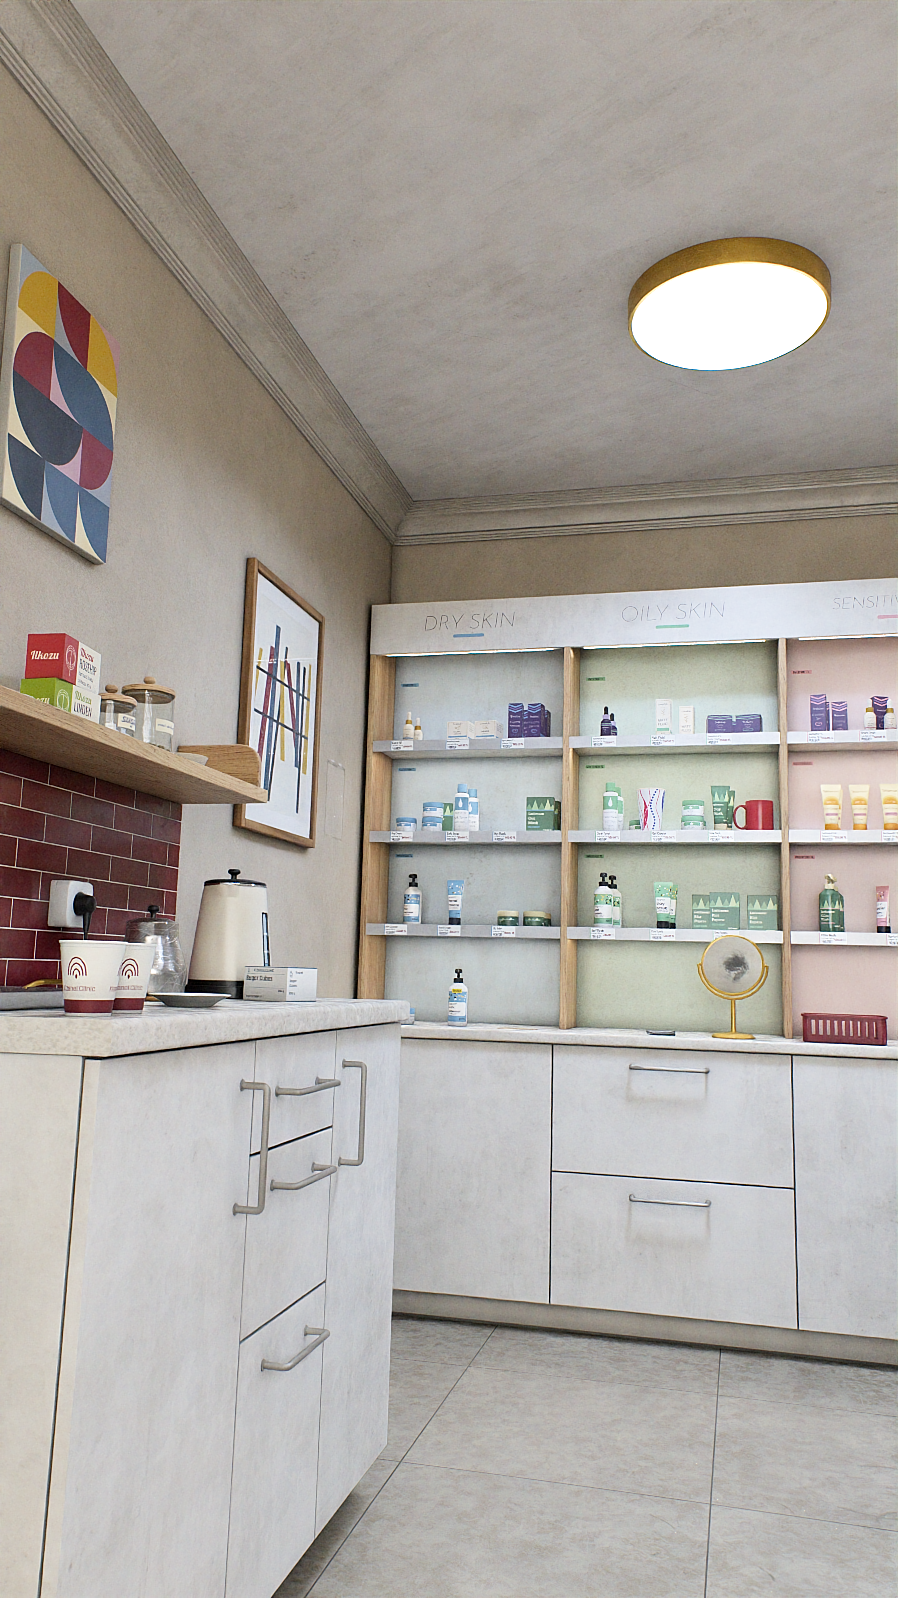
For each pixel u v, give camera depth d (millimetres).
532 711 3714
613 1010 3692
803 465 3689
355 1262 2073
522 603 3730
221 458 2785
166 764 2067
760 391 3235
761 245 2569
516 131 2273
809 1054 3143
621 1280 3181
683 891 3696
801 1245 3090
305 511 3315
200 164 2392
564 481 3848
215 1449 1529
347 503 3670
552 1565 1991
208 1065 1513
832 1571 2007
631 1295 3170
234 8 2010
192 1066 1470
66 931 2115
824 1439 2569
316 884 3369
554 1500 2230
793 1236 3097
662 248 2618
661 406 3331
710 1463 2421
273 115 2250
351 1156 2056
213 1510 1524
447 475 3825
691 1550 2058
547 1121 3289
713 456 3639
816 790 3648
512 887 3827
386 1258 2250
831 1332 3044
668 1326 3202
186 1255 1452
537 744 3650
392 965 3883
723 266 2582
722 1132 3176
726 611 3572
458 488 3925
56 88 2102
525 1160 3287
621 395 3274
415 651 3791
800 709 3696
